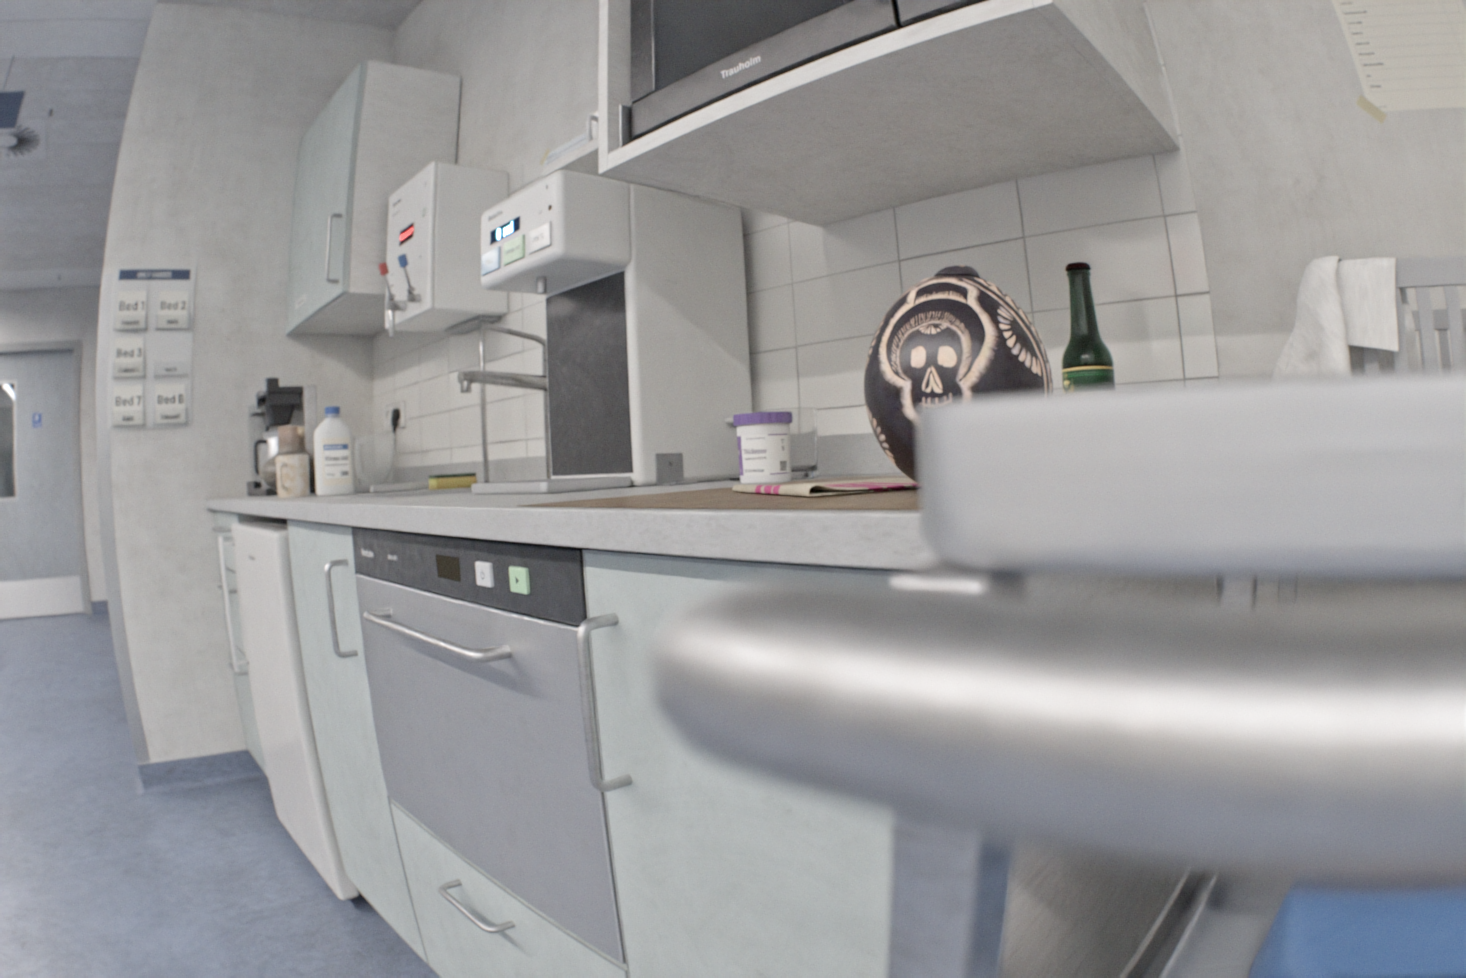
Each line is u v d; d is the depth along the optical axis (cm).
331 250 194.4
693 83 83.1
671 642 9.0
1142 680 5.0
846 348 120.5
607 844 68.9
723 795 57.8
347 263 187.0
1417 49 55.1
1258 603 5.1
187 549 205.8
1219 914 30.4
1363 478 9.3
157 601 197.2
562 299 125.0
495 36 195.1
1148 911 69.5
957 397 47.8
